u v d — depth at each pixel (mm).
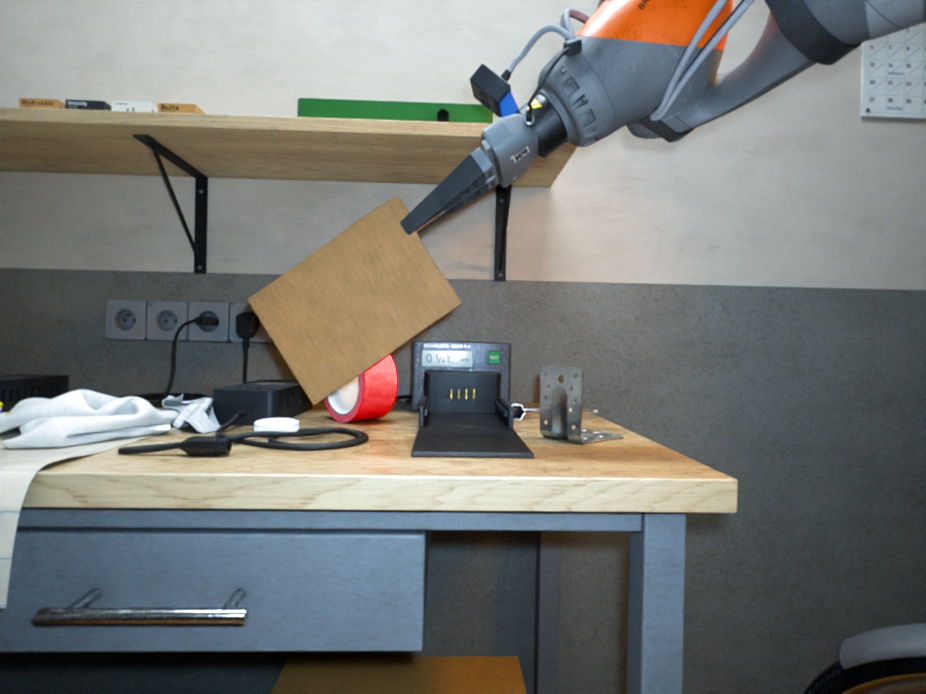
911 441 1059
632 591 496
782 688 1053
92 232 998
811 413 1052
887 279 1056
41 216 995
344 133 779
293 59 1010
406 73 1018
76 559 451
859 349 1054
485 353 859
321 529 471
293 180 1011
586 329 1034
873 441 1057
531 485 435
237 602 438
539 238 1030
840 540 1055
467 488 433
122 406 578
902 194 1056
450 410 806
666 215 1039
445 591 1027
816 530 1053
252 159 898
